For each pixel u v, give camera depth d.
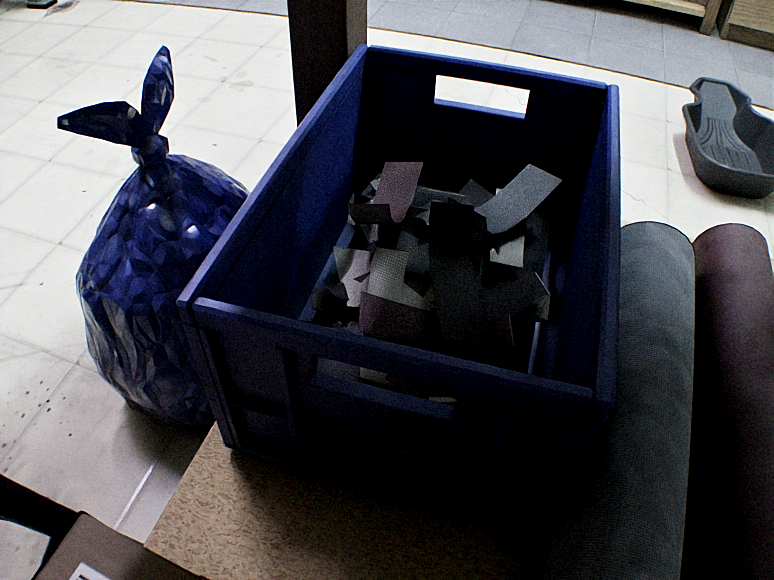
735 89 1.284
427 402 0.408
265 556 0.477
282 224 0.525
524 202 0.604
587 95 0.608
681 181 1.157
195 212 0.627
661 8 1.789
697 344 0.573
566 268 0.666
